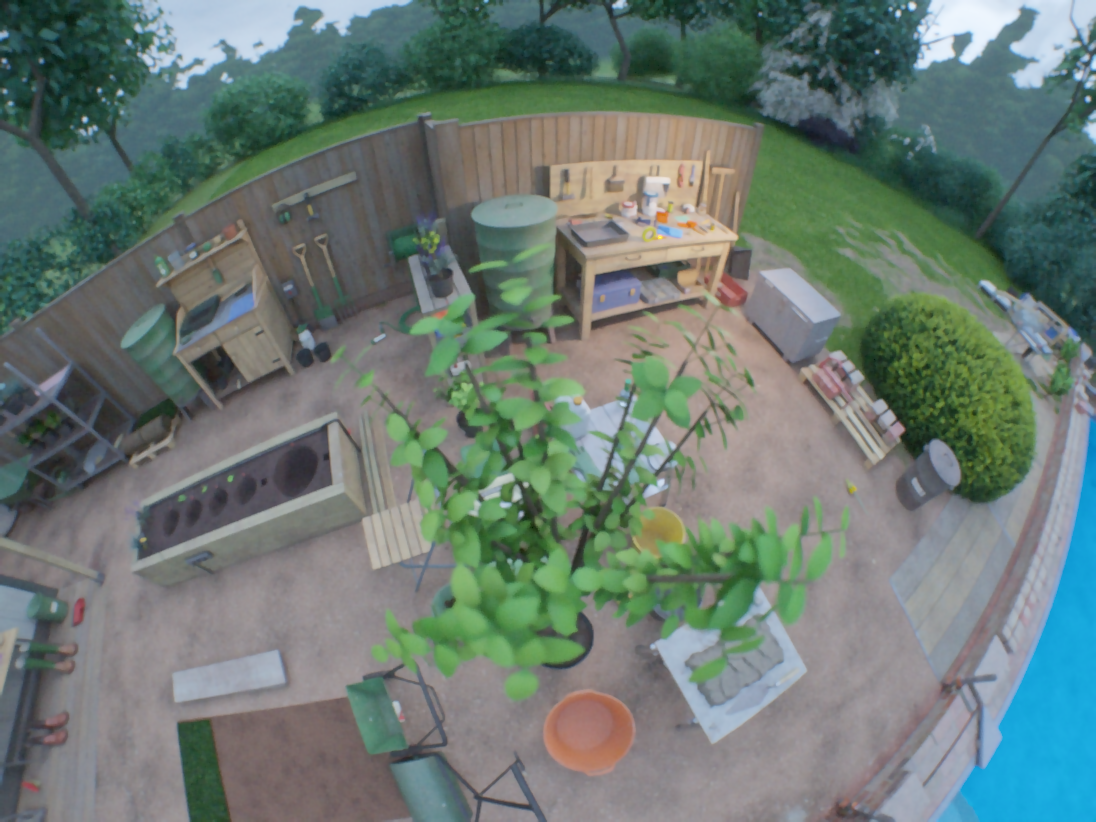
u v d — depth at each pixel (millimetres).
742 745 1591
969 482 2132
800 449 2729
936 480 1997
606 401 2967
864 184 8910
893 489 2493
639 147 2626
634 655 1972
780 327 3148
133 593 1827
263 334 2680
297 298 3152
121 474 2478
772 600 2101
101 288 1725
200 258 2090
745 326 3521
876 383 3036
